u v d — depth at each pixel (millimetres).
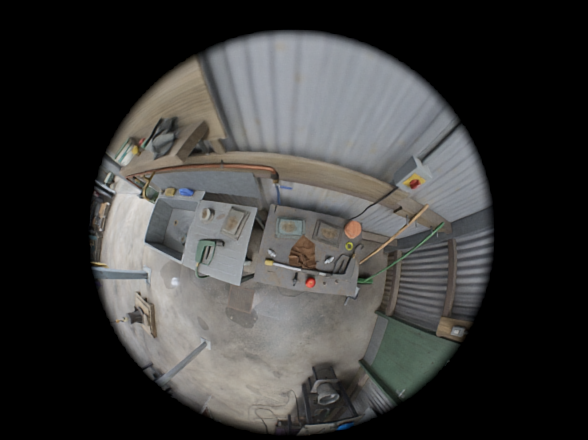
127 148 175
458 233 491
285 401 964
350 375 1144
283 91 258
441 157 251
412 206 578
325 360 1251
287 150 554
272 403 931
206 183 723
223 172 593
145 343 920
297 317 1422
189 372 963
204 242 717
